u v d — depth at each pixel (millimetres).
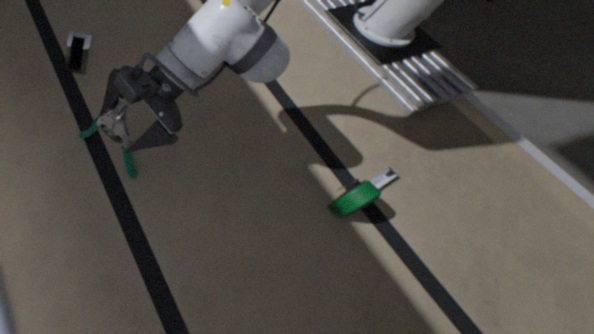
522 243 699
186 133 775
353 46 918
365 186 654
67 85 818
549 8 2516
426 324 615
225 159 749
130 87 530
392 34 872
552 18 2463
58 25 912
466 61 2214
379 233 689
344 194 668
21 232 647
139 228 664
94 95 809
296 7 1007
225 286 623
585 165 1882
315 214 700
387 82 864
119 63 861
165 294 610
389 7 845
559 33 2390
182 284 620
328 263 654
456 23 2387
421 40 900
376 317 614
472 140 814
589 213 741
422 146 797
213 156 750
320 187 730
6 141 737
